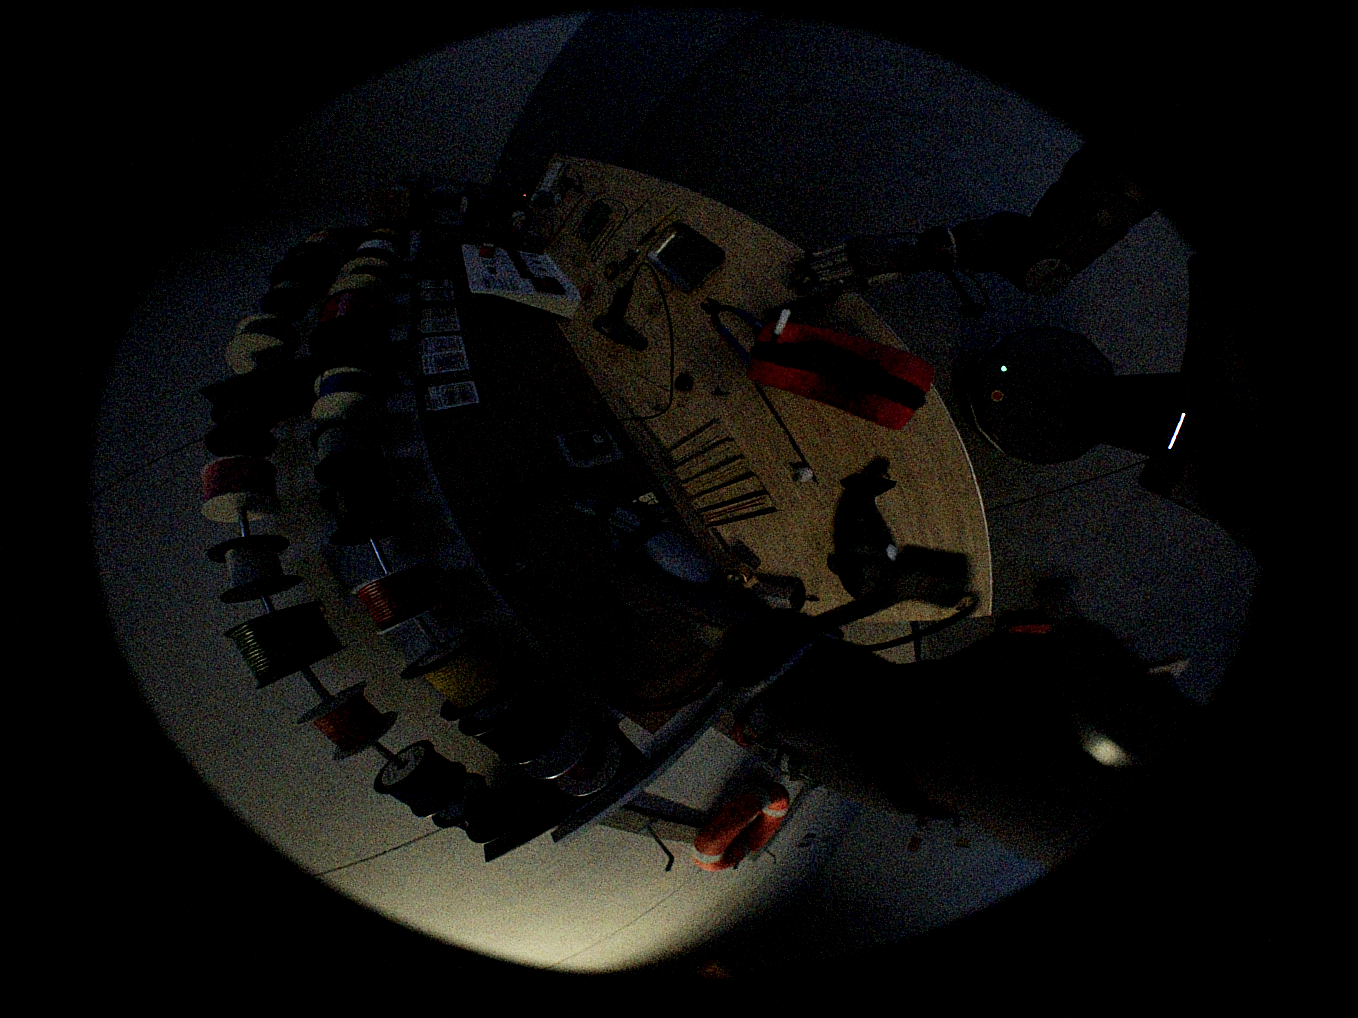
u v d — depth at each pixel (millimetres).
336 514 170
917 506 348
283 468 152
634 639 500
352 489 190
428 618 287
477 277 415
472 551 380
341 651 145
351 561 227
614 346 673
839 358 144
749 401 496
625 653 471
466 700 178
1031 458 391
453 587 343
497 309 576
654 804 256
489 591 384
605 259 505
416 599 208
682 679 513
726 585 125
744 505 620
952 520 305
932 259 96
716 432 582
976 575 284
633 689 434
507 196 673
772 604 612
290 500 159
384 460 256
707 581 125
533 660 369
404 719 149
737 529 688
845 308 279
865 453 385
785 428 467
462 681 191
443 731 179
